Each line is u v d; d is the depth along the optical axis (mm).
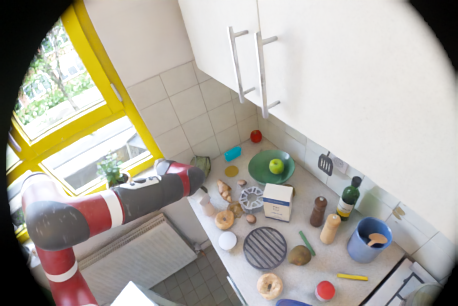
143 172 1130
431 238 588
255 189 1040
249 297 719
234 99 1084
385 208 720
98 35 625
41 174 424
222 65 581
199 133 1085
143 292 896
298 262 724
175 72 842
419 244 642
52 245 331
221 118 1108
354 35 228
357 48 234
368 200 781
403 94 214
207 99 998
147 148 1102
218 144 1201
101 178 884
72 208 365
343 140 335
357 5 203
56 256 486
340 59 263
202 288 1580
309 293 695
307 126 398
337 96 301
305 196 966
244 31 397
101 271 1122
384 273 686
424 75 183
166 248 1338
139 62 750
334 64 276
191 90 928
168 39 759
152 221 1200
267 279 728
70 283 540
